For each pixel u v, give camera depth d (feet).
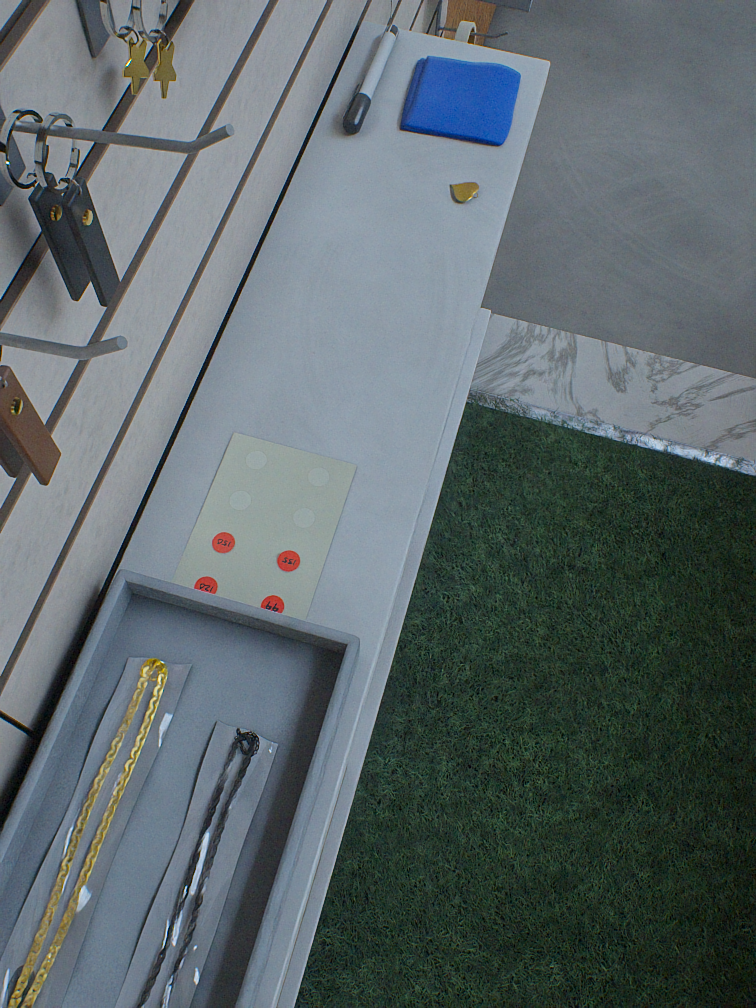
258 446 1.996
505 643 5.046
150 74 1.440
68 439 1.499
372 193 2.348
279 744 1.690
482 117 2.450
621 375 5.893
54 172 1.237
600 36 7.407
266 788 1.654
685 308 6.170
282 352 2.115
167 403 1.920
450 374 2.102
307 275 2.220
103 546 1.779
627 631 5.114
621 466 5.578
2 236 1.156
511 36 7.371
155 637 1.774
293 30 2.081
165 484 1.950
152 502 1.930
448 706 4.881
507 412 5.730
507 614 5.129
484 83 2.501
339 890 4.440
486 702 4.905
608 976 4.332
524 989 4.284
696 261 6.361
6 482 1.335
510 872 4.508
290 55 2.108
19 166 1.141
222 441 2.003
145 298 1.657
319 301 2.185
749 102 7.110
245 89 1.877
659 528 5.404
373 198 2.340
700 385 5.878
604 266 6.314
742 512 5.477
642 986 4.318
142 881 1.578
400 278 2.225
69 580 1.659
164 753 1.676
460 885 4.491
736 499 5.515
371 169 2.386
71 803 1.627
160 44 1.241
